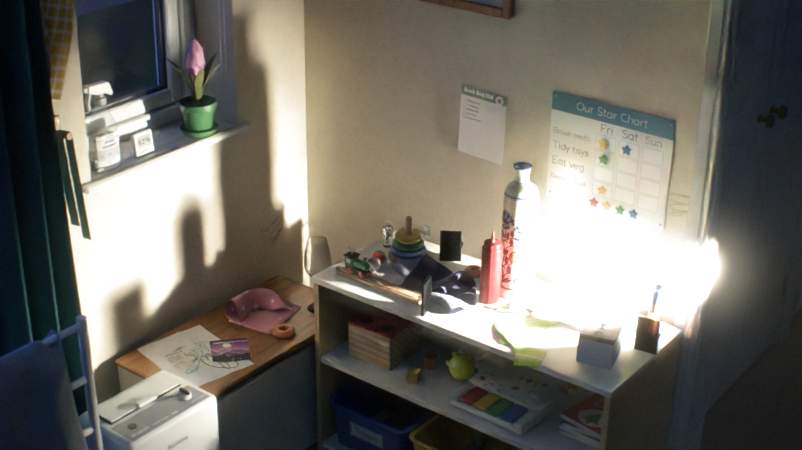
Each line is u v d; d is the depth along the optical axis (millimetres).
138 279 3454
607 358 3014
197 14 3555
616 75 3105
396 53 3532
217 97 3621
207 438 3135
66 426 2761
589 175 3255
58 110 3059
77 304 3071
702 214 3066
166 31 3512
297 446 3668
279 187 3840
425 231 3692
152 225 3441
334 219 3922
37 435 2698
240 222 3738
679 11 2933
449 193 3587
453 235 3512
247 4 3499
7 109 2767
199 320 3624
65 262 3029
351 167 3798
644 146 3119
